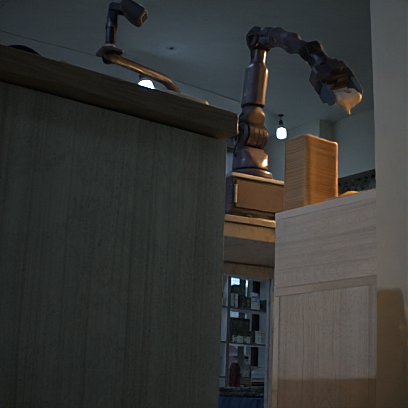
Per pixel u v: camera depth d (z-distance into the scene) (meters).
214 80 6.915
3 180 0.950
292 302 1.708
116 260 1.028
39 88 1.003
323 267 1.650
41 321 0.949
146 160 1.084
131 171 1.066
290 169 1.799
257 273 2.521
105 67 6.707
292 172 1.793
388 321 1.254
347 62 6.416
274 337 1.736
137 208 1.062
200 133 1.159
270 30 2.266
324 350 1.605
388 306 1.260
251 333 7.612
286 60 6.438
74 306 0.980
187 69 6.699
